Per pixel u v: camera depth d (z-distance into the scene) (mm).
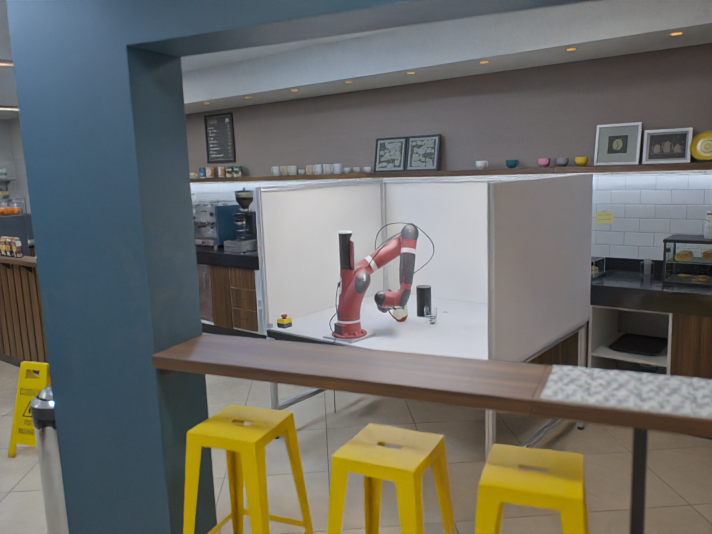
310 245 4237
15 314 5645
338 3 1894
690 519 2990
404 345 3440
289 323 3930
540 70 4710
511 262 2997
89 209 2454
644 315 4490
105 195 2408
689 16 3455
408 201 4677
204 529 2759
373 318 4081
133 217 2367
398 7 1864
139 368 2478
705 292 3699
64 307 2601
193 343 2563
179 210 2543
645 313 4484
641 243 4443
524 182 3046
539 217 3215
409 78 5113
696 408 1711
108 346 2530
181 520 2614
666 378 1949
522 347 3166
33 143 2524
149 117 2371
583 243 3742
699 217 4190
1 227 5956
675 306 3763
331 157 6105
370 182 4647
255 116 6677
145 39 2213
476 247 4367
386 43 4704
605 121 4473
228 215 6623
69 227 2515
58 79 2413
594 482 3365
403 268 3600
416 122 5449
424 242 4639
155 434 2500
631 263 4482
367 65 4840
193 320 2645
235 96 5878
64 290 2585
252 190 6507
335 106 5981
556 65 4630
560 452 2077
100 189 2413
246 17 2032
